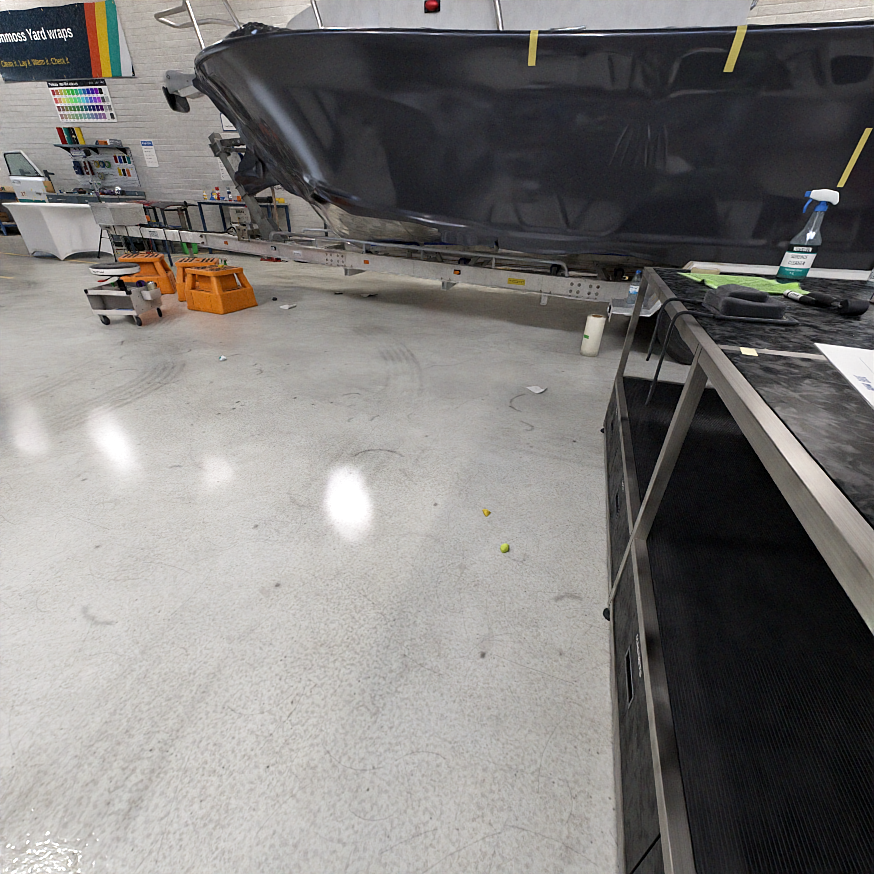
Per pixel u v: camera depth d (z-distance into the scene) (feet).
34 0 24.108
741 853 1.790
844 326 3.131
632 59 7.690
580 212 9.397
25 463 5.913
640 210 9.006
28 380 8.411
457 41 8.360
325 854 2.503
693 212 8.737
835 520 1.183
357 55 9.184
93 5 23.117
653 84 7.846
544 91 8.431
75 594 4.041
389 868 2.458
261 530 4.857
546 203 9.524
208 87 13.391
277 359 9.885
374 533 4.860
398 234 13.330
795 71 7.190
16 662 3.462
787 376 2.180
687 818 1.880
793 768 2.063
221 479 5.699
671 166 8.437
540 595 4.160
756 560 3.248
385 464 6.122
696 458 4.537
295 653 3.571
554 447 6.677
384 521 5.045
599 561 4.576
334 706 3.211
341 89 9.870
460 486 5.701
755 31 7.032
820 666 2.518
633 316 6.151
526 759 2.944
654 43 7.480
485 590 4.194
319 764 2.887
